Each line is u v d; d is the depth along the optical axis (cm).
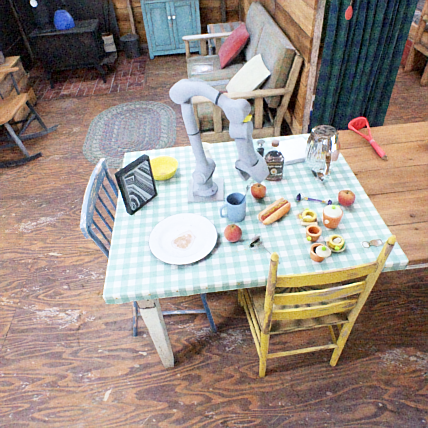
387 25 226.6
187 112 130.8
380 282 203.0
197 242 134.0
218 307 197.6
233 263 126.2
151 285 121.5
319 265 123.3
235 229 129.2
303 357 174.5
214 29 421.3
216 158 173.9
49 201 274.0
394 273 206.8
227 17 505.7
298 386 164.8
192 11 445.9
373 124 280.7
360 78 251.6
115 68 463.6
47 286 215.3
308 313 128.6
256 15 312.6
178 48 474.7
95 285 213.6
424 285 199.8
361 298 127.4
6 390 171.6
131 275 125.1
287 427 152.9
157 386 168.7
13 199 278.5
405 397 158.7
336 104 269.4
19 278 221.0
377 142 175.7
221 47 348.4
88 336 189.6
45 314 201.1
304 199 148.4
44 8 386.7
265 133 281.8
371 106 269.5
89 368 177.0
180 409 160.7
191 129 134.5
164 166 168.8
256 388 165.3
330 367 170.2
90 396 167.2
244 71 278.2
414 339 177.6
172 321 193.1
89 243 239.1
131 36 473.3
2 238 247.7
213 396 163.9
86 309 201.8
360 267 110.8
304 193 151.2
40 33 391.0
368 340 178.7
